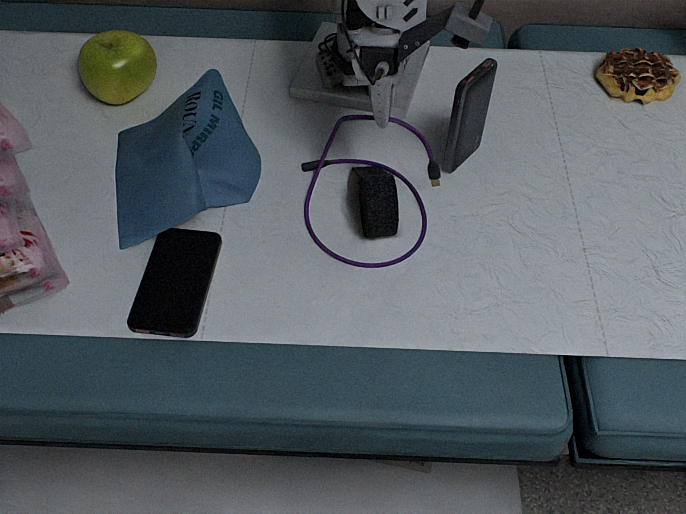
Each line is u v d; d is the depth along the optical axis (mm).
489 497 1096
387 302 748
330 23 1024
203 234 779
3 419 674
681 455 682
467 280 768
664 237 811
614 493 1349
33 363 695
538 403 680
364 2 664
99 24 1040
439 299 751
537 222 821
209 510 1075
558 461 715
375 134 907
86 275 761
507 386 690
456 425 669
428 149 761
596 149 898
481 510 1084
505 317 739
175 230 781
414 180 858
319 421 670
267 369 697
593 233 812
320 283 761
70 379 686
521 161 882
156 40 1019
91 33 1026
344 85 939
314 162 859
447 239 802
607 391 692
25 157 869
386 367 701
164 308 718
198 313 718
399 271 773
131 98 912
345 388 686
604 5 1094
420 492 1099
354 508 1082
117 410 671
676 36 1053
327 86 932
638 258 791
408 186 847
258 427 672
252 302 744
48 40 1014
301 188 846
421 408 674
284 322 730
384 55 674
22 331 717
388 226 767
